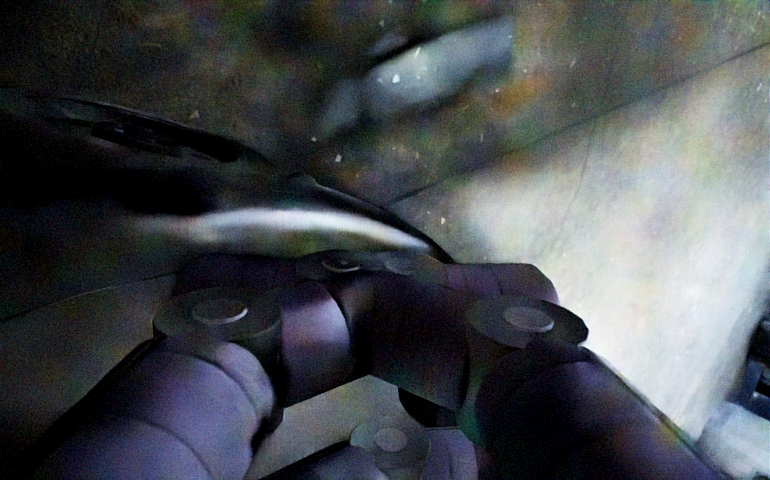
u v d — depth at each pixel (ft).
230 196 0.732
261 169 1.165
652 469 0.220
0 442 0.621
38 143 0.898
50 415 0.647
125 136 1.092
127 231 0.638
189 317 0.317
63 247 0.597
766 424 8.269
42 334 0.605
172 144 1.164
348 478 0.419
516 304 0.355
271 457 0.926
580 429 0.247
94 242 0.616
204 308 0.324
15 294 0.575
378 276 0.383
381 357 0.360
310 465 0.428
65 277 0.601
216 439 0.248
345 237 0.856
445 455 0.454
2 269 0.565
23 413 0.625
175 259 0.678
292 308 0.340
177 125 1.429
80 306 0.621
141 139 1.113
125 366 0.275
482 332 0.319
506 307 0.350
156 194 0.675
